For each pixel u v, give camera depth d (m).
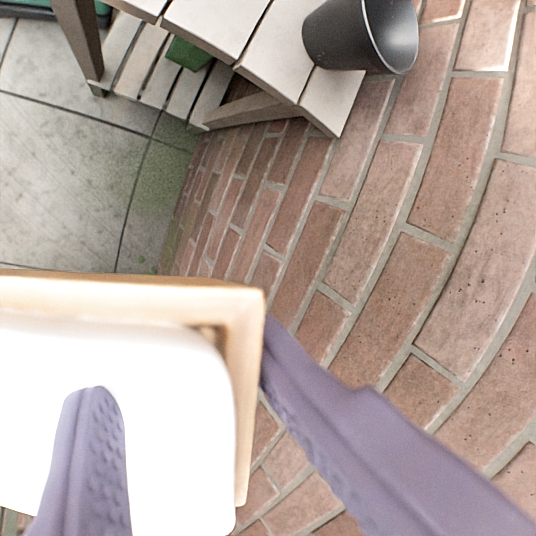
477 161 0.181
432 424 0.180
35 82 0.451
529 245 0.139
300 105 0.259
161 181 0.860
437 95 0.214
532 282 0.136
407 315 0.227
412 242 0.233
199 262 0.649
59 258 0.735
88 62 0.323
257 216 0.466
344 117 0.301
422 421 0.187
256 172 0.496
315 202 0.354
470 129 0.185
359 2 0.130
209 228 0.631
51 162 0.596
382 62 0.170
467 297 0.180
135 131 0.724
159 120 0.752
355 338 0.270
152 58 0.490
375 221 0.271
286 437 0.319
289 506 0.280
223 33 0.174
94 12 0.204
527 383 0.123
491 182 0.169
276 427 0.337
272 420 0.346
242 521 0.349
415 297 0.223
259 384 0.058
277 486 0.310
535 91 0.126
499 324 0.153
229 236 0.537
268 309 0.403
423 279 0.219
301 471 0.284
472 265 0.180
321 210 0.343
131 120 0.697
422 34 0.223
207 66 0.580
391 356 0.232
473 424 0.150
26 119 0.486
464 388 0.167
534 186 0.136
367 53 0.168
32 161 0.554
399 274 0.241
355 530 0.194
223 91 0.645
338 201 0.324
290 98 0.247
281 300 0.380
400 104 0.255
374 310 0.258
